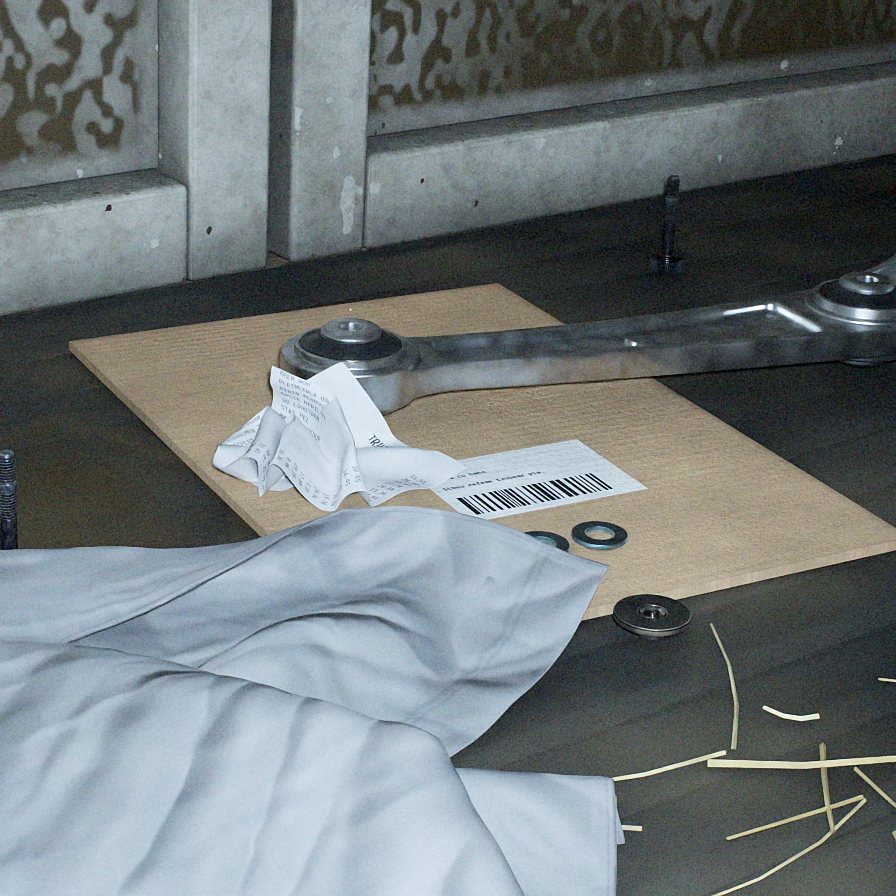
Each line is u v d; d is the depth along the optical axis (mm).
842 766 635
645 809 607
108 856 541
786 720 659
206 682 587
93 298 997
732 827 602
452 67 1114
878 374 934
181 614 695
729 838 583
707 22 1212
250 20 995
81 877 534
